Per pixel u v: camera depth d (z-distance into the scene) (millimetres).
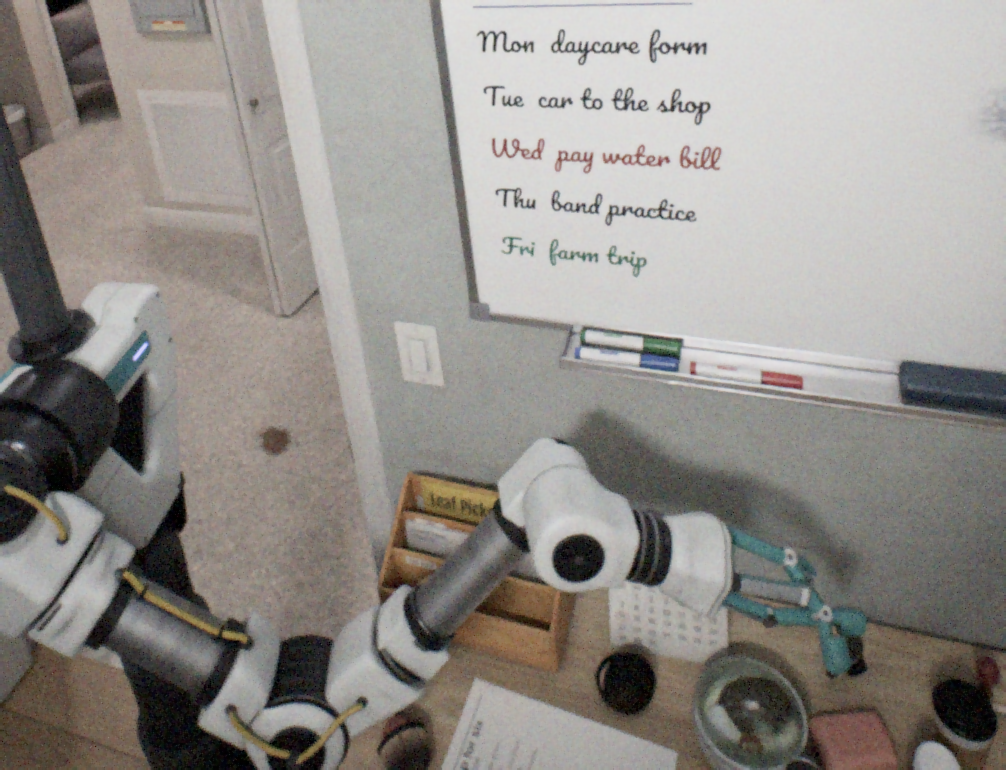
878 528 1160
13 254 946
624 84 1043
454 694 1172
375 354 1361
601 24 1026
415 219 1239
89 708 1991
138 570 847
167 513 1160
